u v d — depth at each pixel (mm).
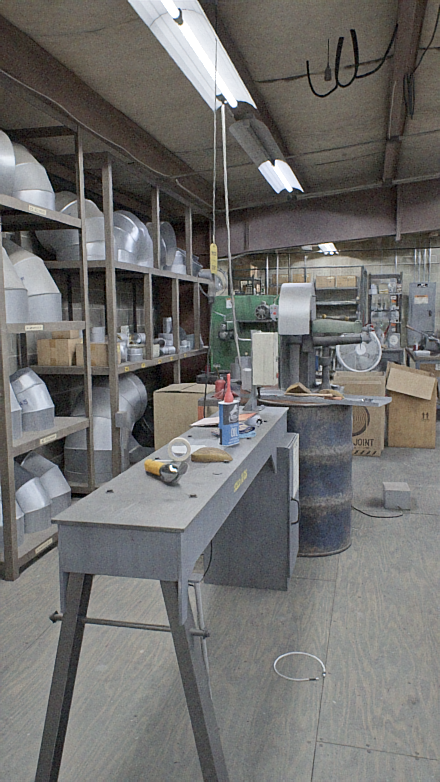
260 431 2689
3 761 1963
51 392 5211
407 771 1901
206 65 3121
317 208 7209
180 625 1527
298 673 2405
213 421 2841
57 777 1755
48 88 3547
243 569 3144
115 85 3755
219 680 2364
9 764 1950
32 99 3376
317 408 3433
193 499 1712
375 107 4703
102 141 4402
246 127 4163
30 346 4879
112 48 3276
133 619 2839
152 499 1717
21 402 3659
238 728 2095
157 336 7573
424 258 12744
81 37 3154
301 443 3459
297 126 4933
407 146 6011
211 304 2964
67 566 1579
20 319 3341
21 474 3750
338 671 2417
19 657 2544
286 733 2069
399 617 2836
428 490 4833
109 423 4818
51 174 4995
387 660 2491
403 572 3321
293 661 2486
